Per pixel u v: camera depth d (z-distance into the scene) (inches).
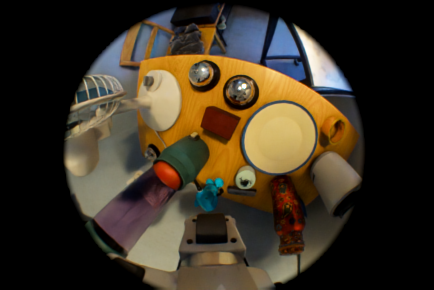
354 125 5.61
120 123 22.76
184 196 14.60
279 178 10.00
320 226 7.11
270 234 11.23
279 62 26.15
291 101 6.37
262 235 11.09
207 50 19.74
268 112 7.71
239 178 11.04
